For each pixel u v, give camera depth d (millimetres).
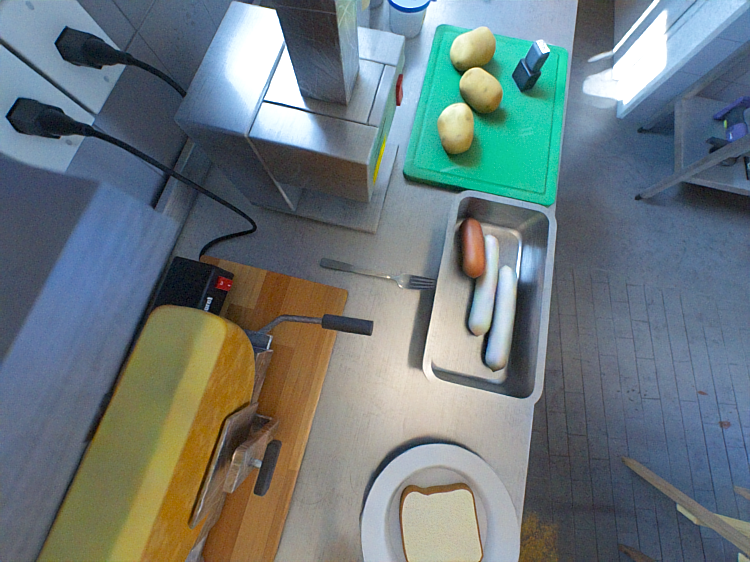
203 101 282
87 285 101
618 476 1197
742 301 1385
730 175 1271
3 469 89
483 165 484
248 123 278
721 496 1188
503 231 471
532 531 1145
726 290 1397
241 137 279
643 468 1142
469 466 375
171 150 436
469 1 591
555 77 531
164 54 388
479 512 375
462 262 421
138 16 344
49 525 361
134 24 342
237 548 338
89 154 328
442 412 406
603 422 1245
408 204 481
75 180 98
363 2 502
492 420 405
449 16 580
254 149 296
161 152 420
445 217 476
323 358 391
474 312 412
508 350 395
